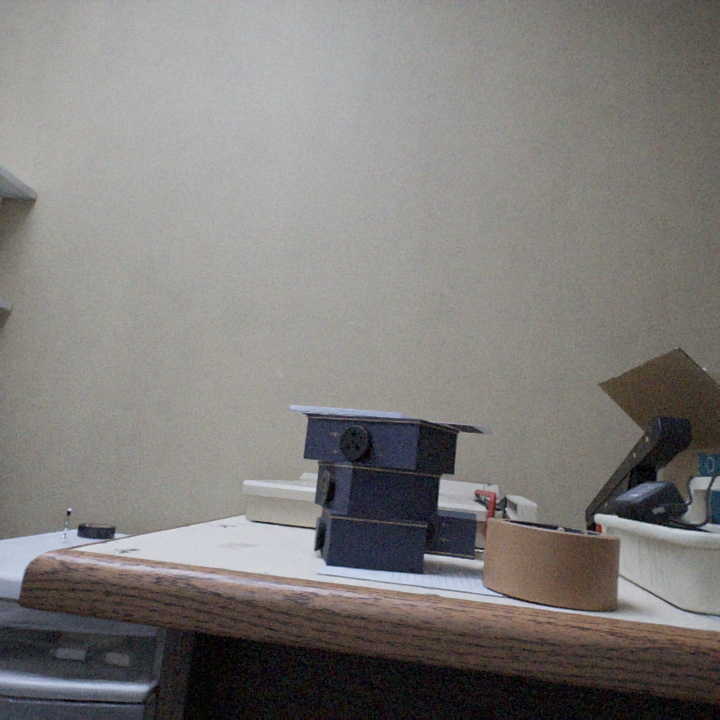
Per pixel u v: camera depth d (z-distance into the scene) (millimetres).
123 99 1410
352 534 502
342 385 1234
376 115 1344
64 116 1415
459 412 1203
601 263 1235
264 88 1382
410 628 402
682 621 427
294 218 1314
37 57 1454
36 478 1253
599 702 685
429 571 527
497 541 462
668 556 485
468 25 1367
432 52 1362
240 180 1343
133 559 440
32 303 1330
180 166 1363
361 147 1333
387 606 409
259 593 417
